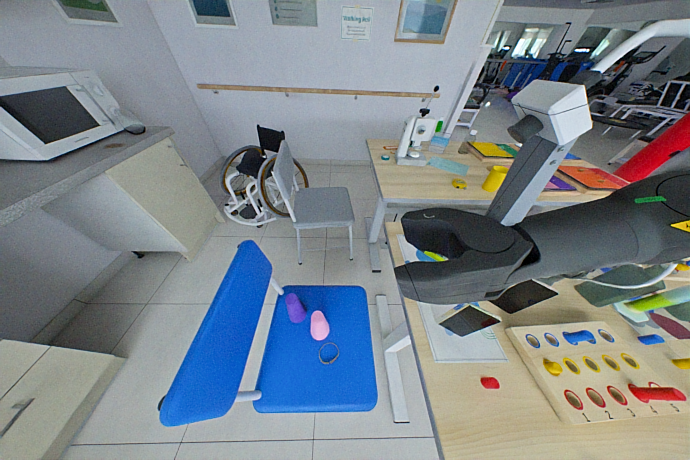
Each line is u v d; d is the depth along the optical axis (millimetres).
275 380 593
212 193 2025
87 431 790
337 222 1135
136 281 1275
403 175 907
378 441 798
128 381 908
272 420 831
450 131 3280
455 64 1807
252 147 1681
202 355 346
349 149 2445
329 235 1642
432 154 1098
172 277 1306
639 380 388
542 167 137
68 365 711
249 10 1536
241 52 1728
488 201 788
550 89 110
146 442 774
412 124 861
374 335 1089
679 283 590
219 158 2453
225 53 1732
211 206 1513
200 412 333
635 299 542
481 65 2607
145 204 989
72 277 1098
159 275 1313
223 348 400
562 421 354
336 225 1147
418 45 1704
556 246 159
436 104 2063
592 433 349
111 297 1193
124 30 1344
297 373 608
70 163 748
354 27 1614
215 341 380
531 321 491
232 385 417
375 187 2223
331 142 2372
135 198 939
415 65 1810
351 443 791
